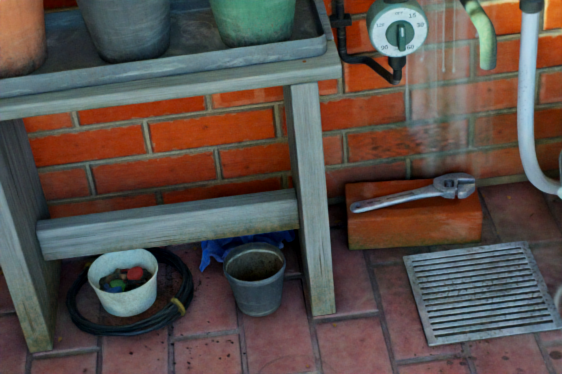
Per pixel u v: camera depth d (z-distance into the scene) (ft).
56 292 5.570
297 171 4.884
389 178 5.937
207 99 5.524
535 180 5.527
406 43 4.837
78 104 4.450
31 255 5.084
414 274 5.492
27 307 5.111
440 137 5.798
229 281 5.260
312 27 4.718
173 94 4.464
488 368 4.959
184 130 5.612
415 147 5.824
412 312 5.296
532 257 5.516
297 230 5.893
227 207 5.249
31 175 5.327
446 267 5.523
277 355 5.147
